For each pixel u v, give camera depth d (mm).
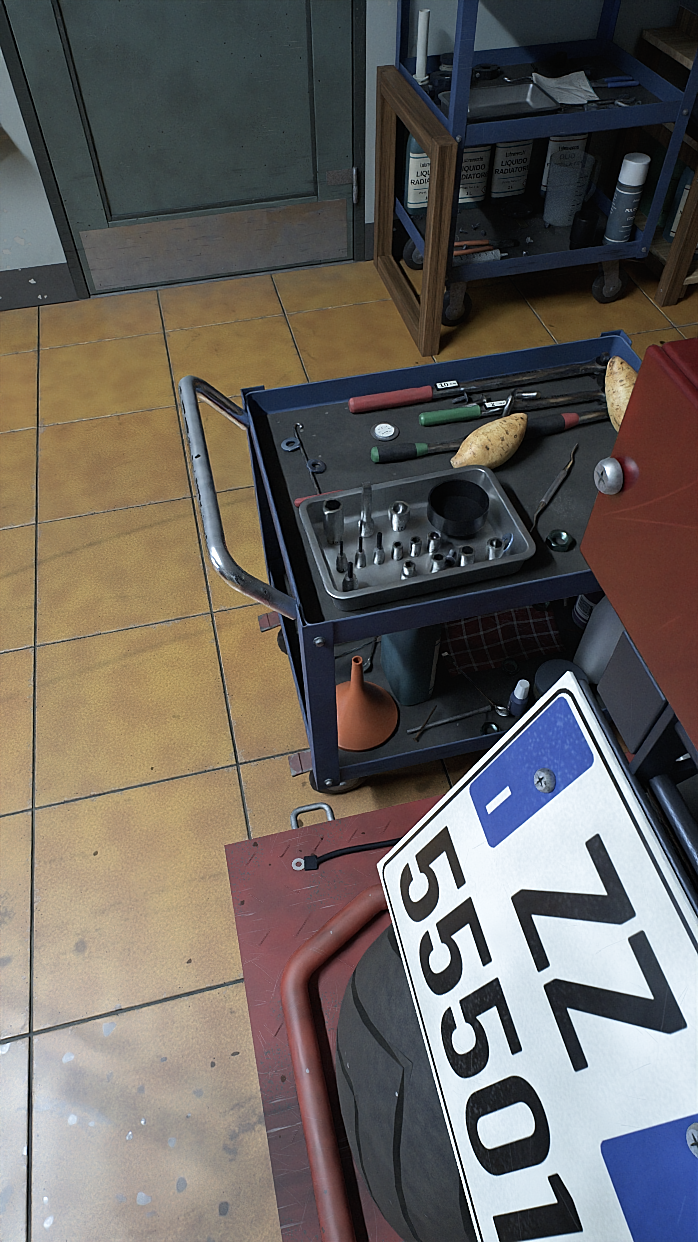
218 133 1955
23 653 1429
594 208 2122
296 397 1049
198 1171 943
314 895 948
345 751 1108
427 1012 358
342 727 1095
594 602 1177
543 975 292
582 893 277
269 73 1880
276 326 2086
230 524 1626
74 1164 949
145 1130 970
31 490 1702
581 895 277
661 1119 240
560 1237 274
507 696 1160
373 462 989
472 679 1180
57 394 1916
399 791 1246
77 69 1785
